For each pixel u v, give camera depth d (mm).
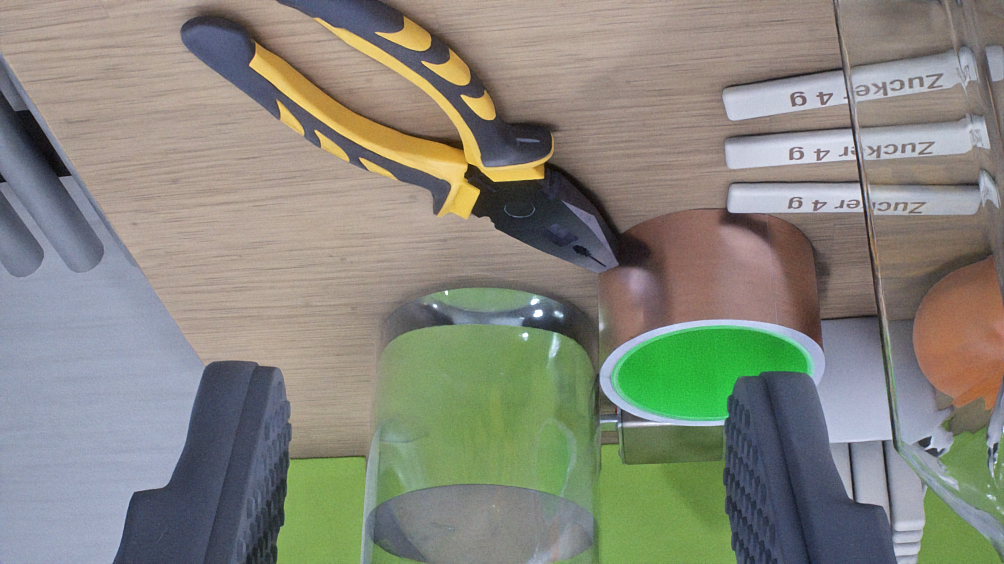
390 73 508
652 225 579
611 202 572
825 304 634
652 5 475
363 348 677
